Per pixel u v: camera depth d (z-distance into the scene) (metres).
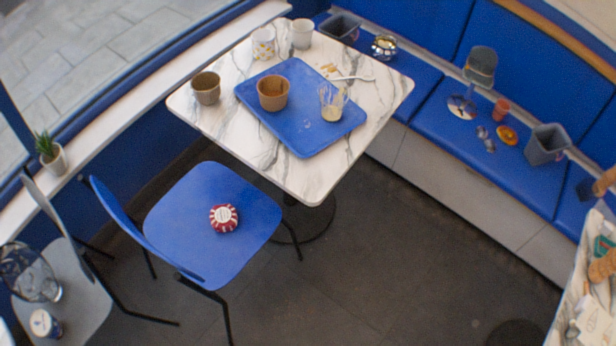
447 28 1.573
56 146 1.151
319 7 2.085
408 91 1.220
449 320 1.530
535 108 1.523
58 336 0.922
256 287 1.577
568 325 0.798
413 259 1.688
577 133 1.425
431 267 1.669
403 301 1.576
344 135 1.098
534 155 1.392
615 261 0.760
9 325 1.188
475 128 1.521
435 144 1.506
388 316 1.536
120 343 1.370
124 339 1.383
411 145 1.640
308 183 1.003
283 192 1.801
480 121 1.546
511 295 1.595
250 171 1.895
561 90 1.358
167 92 1.438
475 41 1.521
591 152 1.420
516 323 1.494
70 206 1.313
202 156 1.927
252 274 1.608
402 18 1.699
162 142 1.644
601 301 0.831
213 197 1.287
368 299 1.576
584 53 1.164
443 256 1.701
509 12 1.311
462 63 1.653
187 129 1.753
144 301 1.491
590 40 1.169
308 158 1.046
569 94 1.339
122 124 1.319
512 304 1.569
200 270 1.141
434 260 1.688
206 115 1.111
